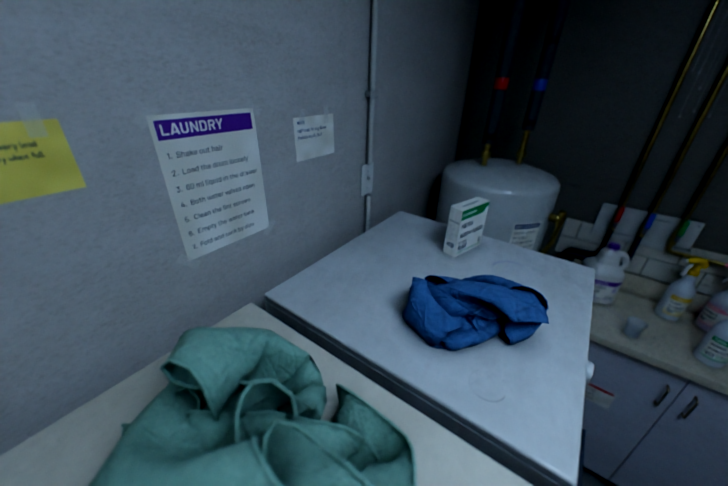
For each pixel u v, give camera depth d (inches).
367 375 24.96
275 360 20.08
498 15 56.30
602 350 51.04
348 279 32.91
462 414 20.30
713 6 41.11
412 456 14.50
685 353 47.02
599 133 54.21
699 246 52.11
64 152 17.45
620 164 54.13
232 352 16.88
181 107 21.66
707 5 42.36
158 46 19.55
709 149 47.28
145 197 21.52
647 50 47.18
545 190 46.67
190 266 25.73
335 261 35.92
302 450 13.56
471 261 36.95
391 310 28.85
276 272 34.40
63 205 18.13
